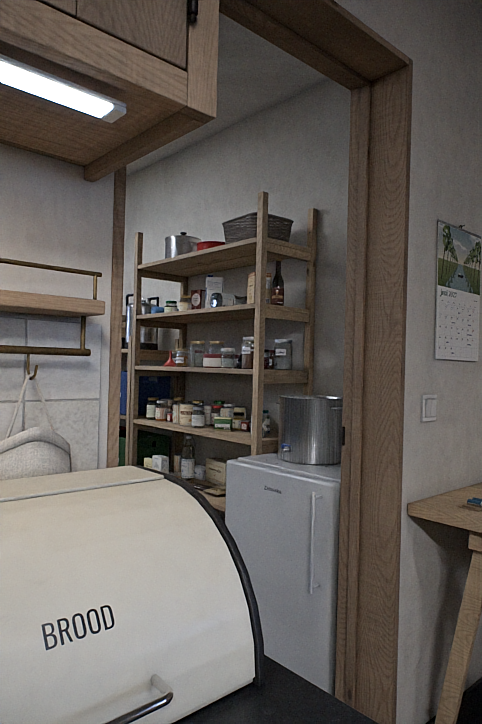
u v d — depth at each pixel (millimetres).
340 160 2532
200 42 638
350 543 1654
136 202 3934
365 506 1631
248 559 2077
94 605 460
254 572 2050
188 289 3424
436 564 1713
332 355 2542
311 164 2668
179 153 3533
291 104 2780
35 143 800
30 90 576
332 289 2551
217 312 2646
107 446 929
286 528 1930
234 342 3076
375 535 1602
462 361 1811
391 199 1587
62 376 864
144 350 3270
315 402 2106
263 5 1314
